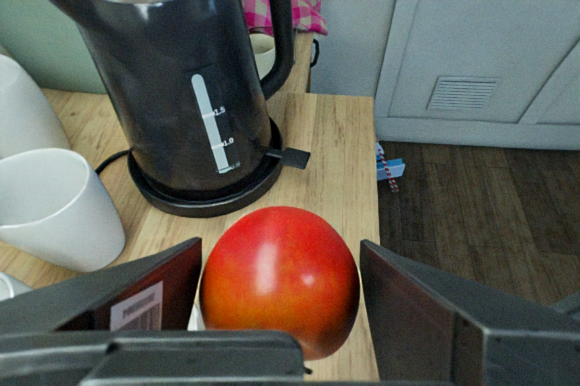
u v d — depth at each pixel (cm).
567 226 144.2
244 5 78.2
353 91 154.2
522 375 6.3
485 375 6.3
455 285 8.4
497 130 162.6
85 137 46.2
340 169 43.0
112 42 25.9
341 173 42.6
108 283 8.0
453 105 154.1
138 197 40.5
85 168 31.6
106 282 8.1
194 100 29.2
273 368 5.0
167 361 5.2
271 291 10.9
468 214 147.7
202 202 38.3
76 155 30.6
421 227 144.0
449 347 7.1
